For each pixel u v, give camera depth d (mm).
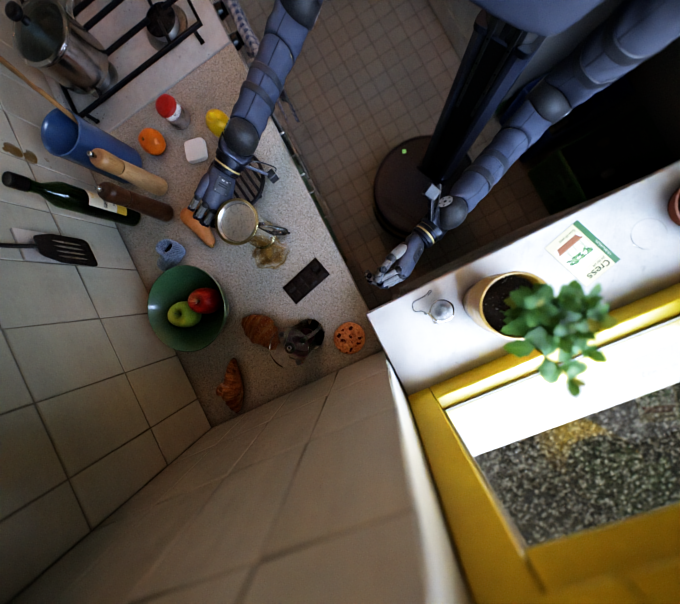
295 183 640
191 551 237
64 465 408
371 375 476
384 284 520
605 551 169
